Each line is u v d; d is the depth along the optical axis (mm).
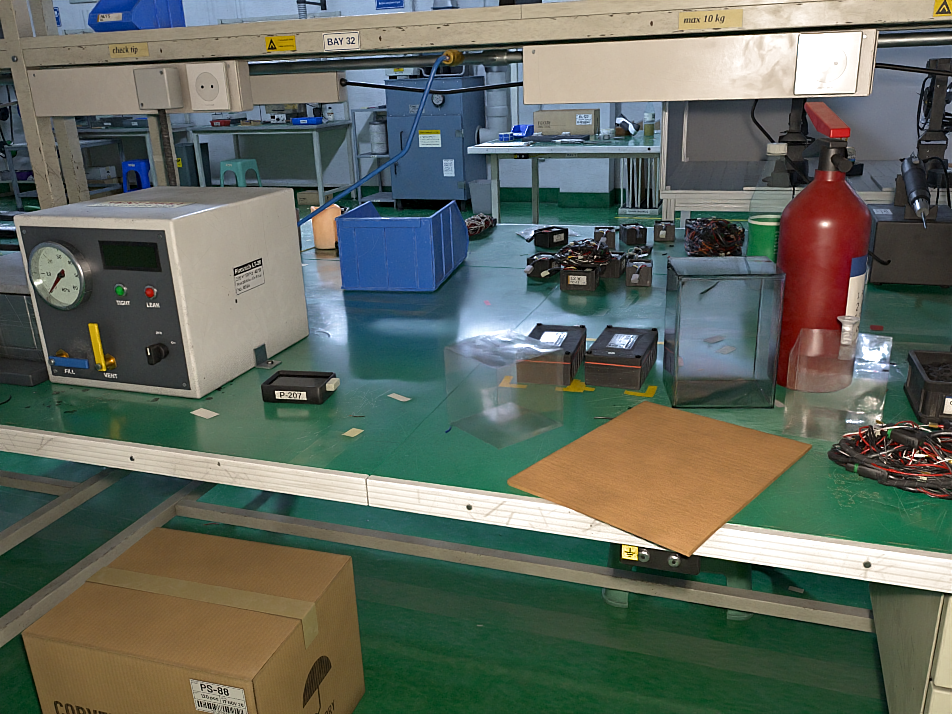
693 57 1224
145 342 1131
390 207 7955
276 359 1287
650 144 4500
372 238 1640
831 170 1014
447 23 1332
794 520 782
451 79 7162
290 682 1401
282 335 1318
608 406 1060
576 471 883
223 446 988
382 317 1488
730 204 3269
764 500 819
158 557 1627
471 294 1622
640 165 6936
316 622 1476
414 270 1645
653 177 6955
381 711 1661
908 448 832
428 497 874
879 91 3893
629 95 1272
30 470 2771
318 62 1635
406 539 1959
